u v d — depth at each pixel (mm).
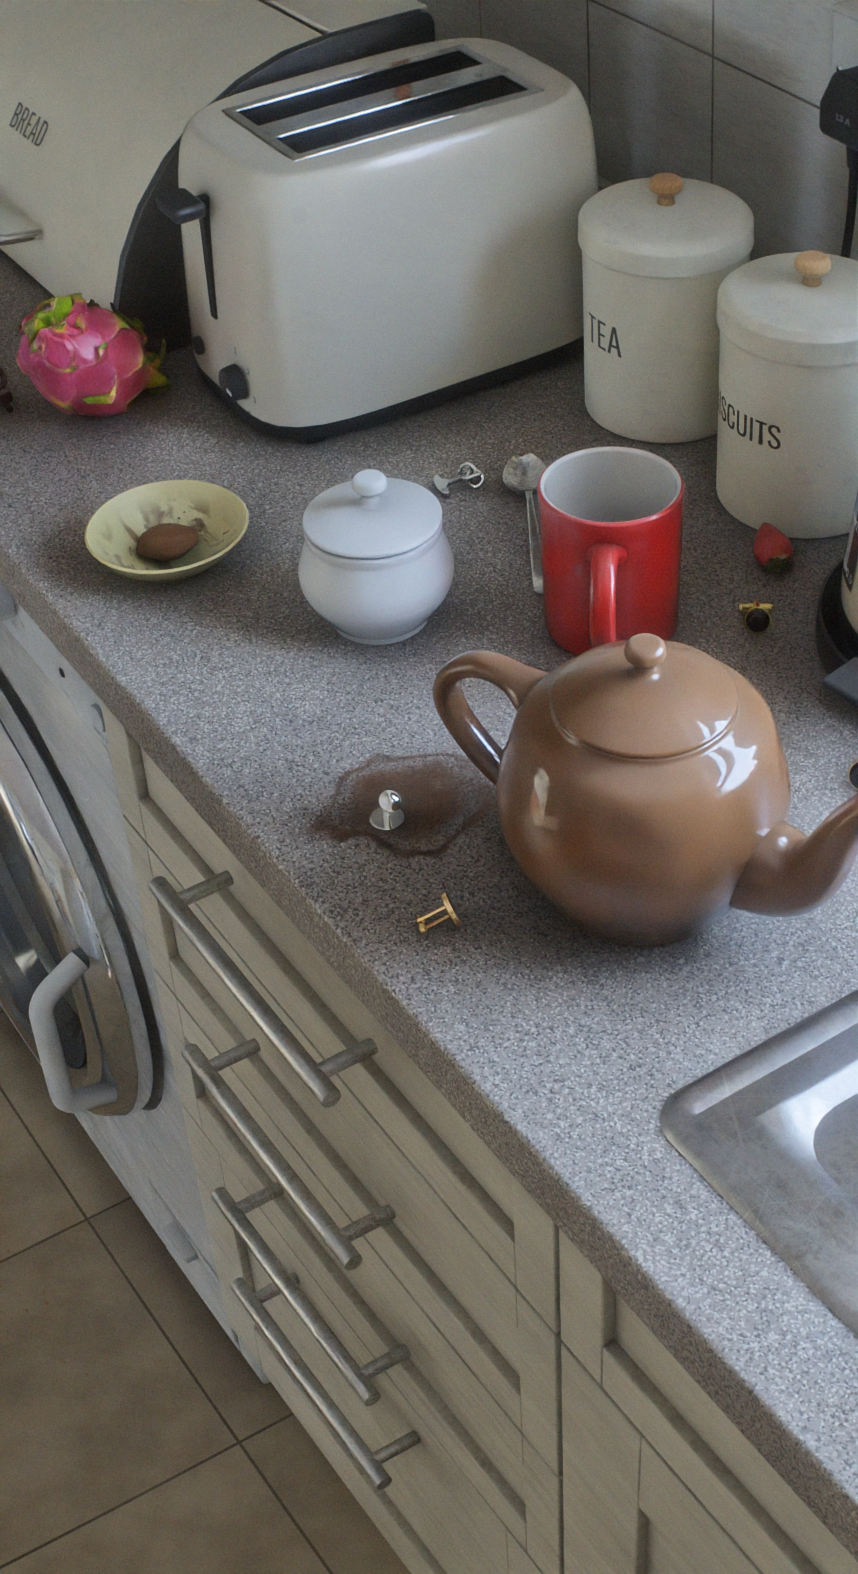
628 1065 986
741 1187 925
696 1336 877
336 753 1161
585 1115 965
